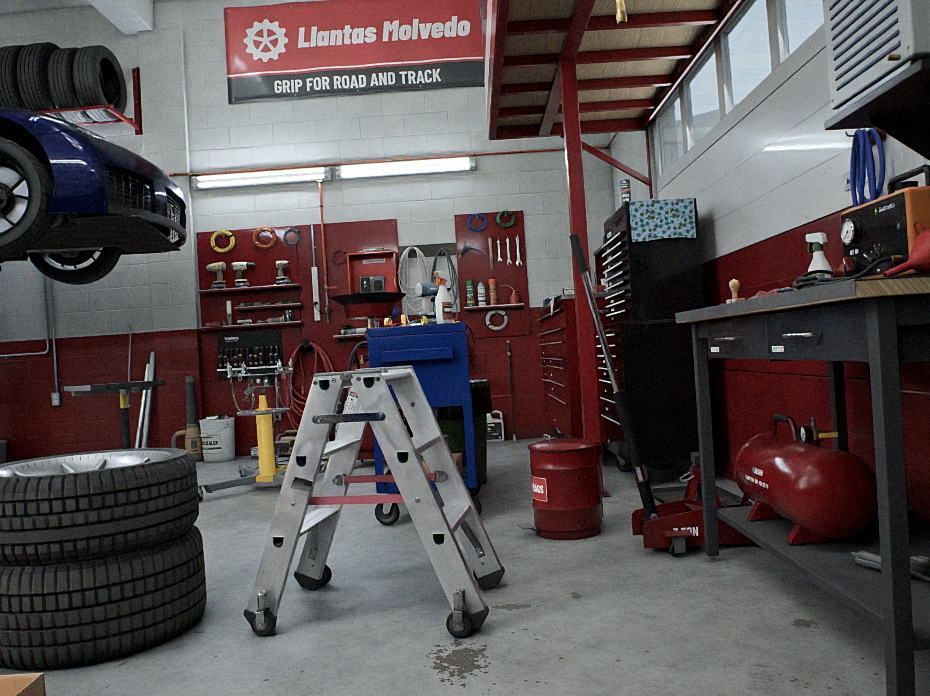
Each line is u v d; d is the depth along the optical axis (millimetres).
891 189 1743
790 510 2126
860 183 2370
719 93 3924
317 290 6730
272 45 6770
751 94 3492
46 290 6812
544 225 6757
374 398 2192
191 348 6733
